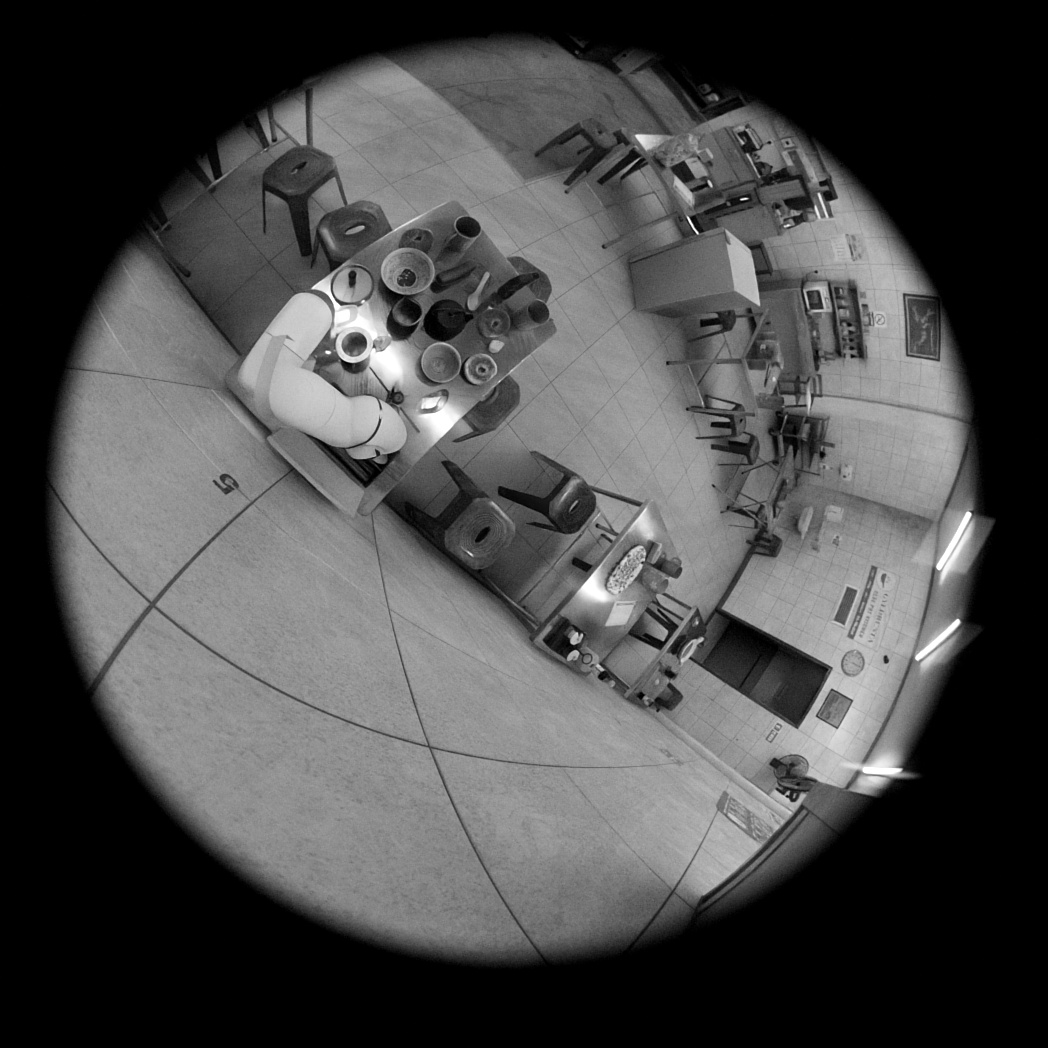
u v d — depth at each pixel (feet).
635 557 4.836
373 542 2.624
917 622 5.312
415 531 5.169
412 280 2.407
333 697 0.760
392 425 1.621
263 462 1.723
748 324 9.735
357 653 1.086
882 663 5.901
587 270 5.845
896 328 4.575
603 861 0.679
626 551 4.744
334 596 1.313
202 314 2.543
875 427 7.911
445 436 5.442
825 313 7.051
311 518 1.814
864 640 7.166
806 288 6.551
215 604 0.614
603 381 6.765
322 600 1.192
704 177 3.775
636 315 6.778
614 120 4.717
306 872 0.207
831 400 9.293
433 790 0.685
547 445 6.481
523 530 6.724
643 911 0.402
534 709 2.018
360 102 2.359
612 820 1.043
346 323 2.142
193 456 0.956
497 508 4.211
